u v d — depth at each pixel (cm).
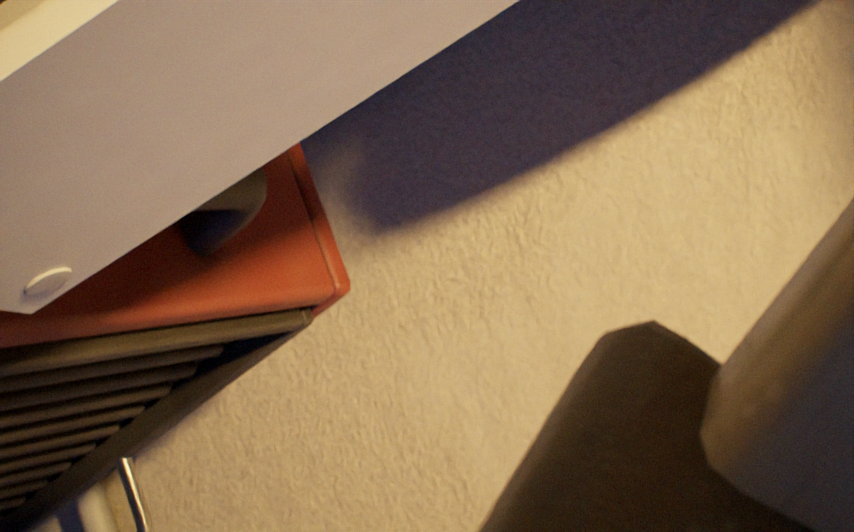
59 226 34.8
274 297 58.1
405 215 73.5
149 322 52.6
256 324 58.8
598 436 5.7
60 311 48.8
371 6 32.3
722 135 64.4
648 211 66.5
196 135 33.9
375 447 75.3
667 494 5.6
